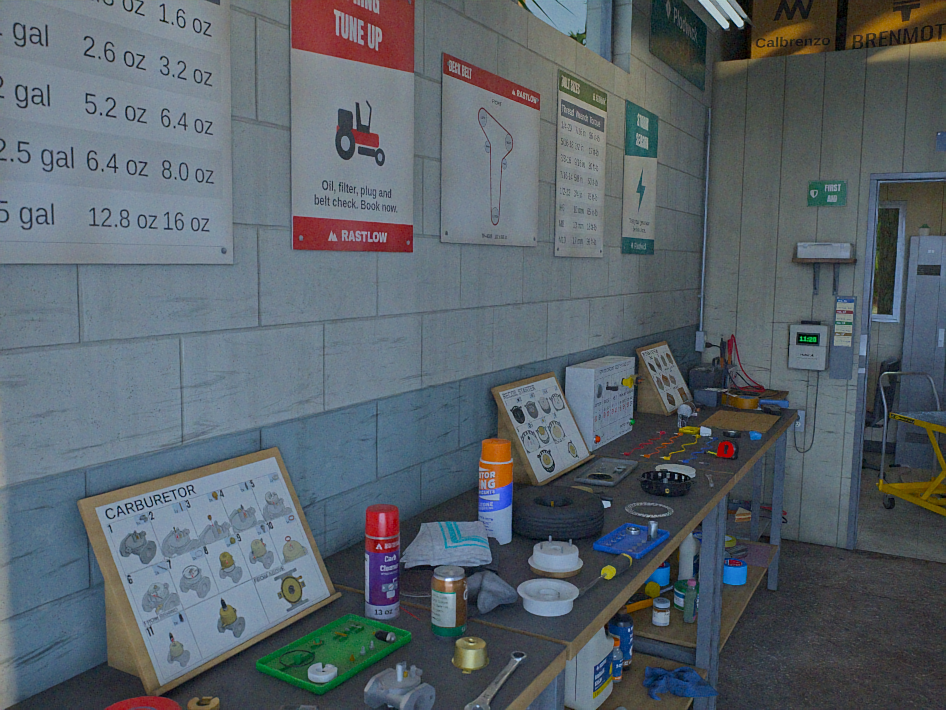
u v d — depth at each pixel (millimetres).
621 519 2236
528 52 2664
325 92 1804
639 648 3003
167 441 1497
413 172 2134
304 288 1796
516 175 2634
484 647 1417
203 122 1514
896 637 3518
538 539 2051
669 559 3786
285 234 1732
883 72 4326
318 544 1894
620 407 3282
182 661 1347
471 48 2348
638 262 3776
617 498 2434
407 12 2054
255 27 1618
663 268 4125
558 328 3021
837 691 3066
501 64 2510
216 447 1602
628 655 2736
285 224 1730
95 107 1318
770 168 4642
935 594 3984
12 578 1252
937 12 4314
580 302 3192
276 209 1704
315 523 1880
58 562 1319
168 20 1430
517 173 2639
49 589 1308
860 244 4455
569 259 3069
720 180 4779
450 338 2352
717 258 4828
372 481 2065
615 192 3453
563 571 1813
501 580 1656
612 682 2602
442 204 2257
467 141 2352
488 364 2563
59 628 1328
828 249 4342
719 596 2841
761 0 4686
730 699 3006
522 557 1940
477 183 2418
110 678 1351
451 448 2398
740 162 4717
